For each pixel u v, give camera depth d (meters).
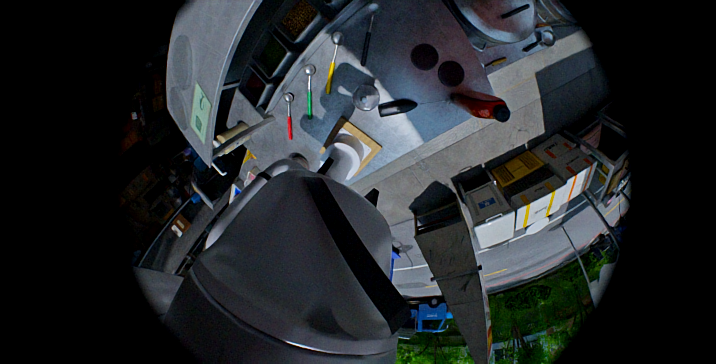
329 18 0.260
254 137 0.574
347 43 0.317
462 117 0.396
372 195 0.092
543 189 0.768
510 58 0.432
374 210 0.065
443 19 0.232
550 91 0.666
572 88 0.511
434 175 1.537
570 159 0.641
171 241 0.571
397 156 0.529
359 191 1.875
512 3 0.130
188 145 0.806
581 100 0.508
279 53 0.299
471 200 1.255
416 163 1.487
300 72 0.382
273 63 0.321
